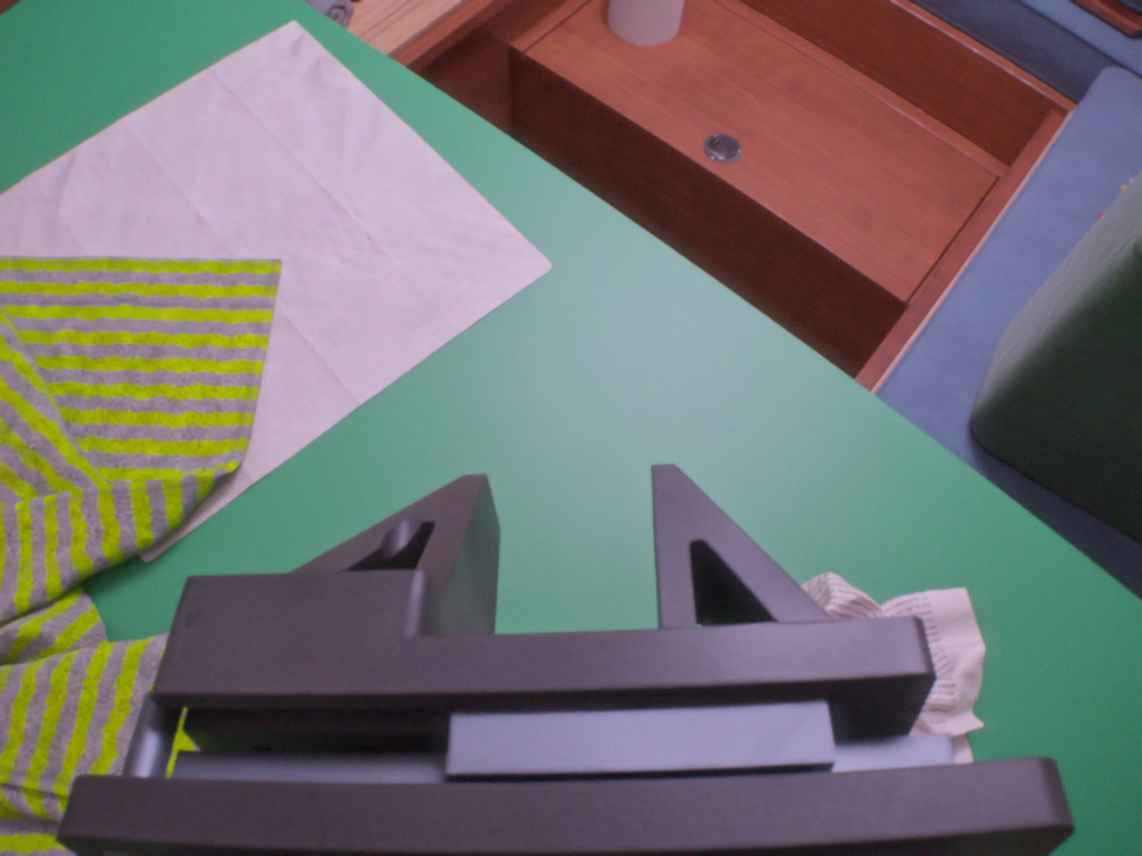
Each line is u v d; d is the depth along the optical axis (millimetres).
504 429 528
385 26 1118
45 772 411
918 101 1275
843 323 1269
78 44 650
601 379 543
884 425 537
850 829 80
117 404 520
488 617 143
